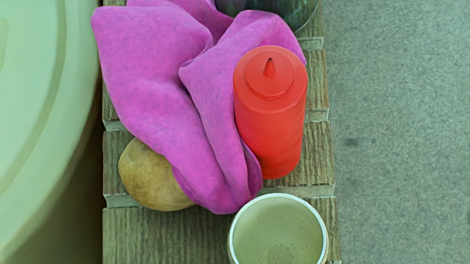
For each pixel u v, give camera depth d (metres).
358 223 1.770
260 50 0.751
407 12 1.911
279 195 0.802
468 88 1.854
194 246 0.862
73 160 0.940
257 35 0.835
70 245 1.167
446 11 1.910
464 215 1.770
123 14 0.853
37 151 0.920
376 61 1.877
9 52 0.931
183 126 0.826
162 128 0.824
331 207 0.871
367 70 1.871
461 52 1.879
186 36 0.853
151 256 0.860
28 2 0.952
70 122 0.934
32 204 0.910
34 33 0.942
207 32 0.860
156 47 0.841
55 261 1.148
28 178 0.912
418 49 1.884
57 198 0.943
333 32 1.900
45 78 0.930
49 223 1.013
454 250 1.749
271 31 0.861
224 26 0.896
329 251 0.858
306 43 0.930
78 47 0.957
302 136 0.895
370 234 1.762
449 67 1.869
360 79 1.866
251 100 0.738
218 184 0.822
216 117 0.805
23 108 0.918
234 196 0.823
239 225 0.818
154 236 0.866
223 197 0.822
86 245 1.241
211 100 0.812
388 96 1.852
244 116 0.762
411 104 1.846
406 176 1.798
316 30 0.931
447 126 1.829
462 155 1.809
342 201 1.785
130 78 0.836
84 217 1.168
